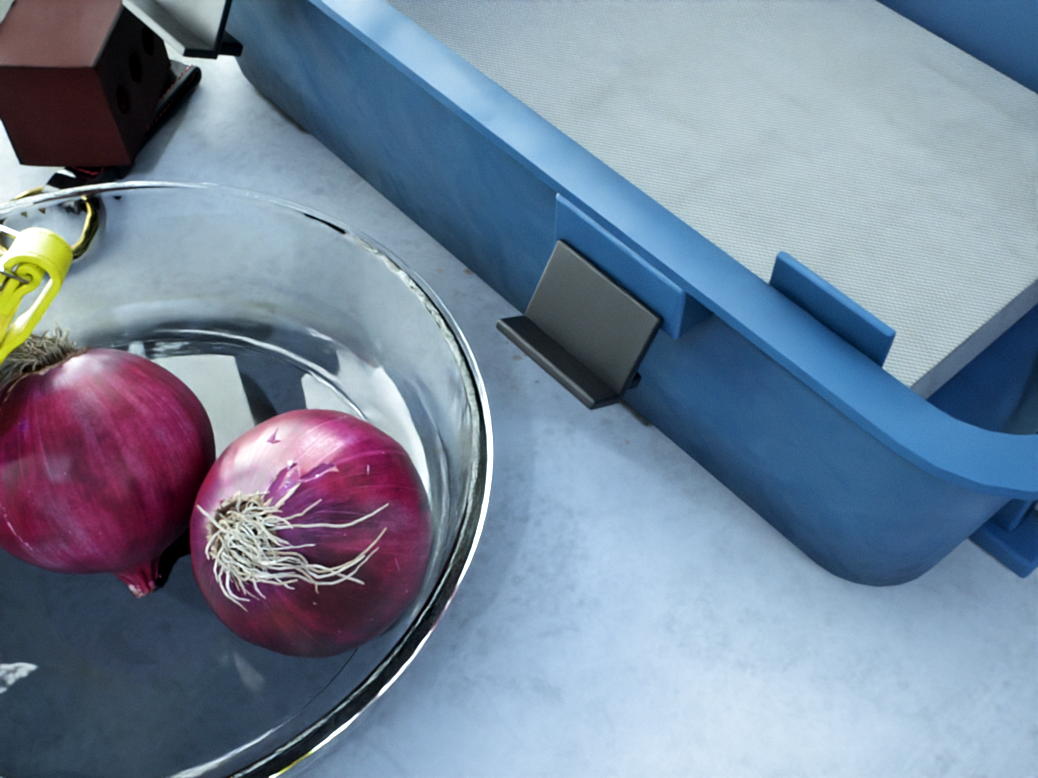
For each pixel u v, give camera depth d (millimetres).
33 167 539
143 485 367
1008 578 427
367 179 527
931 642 412
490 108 363
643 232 334
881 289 463
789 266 318
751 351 351
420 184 477
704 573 426
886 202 492
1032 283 468
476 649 407
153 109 543
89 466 358
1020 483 287
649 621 414
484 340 486
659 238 332
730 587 423
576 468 451
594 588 421
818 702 398
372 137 484
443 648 406
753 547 432
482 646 407
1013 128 520
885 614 418
